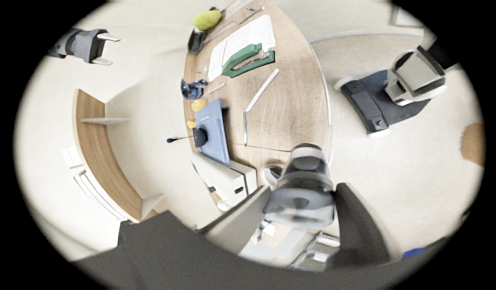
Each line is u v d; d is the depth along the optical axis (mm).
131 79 225
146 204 317
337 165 762
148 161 411
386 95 231
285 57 114
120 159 292
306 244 836
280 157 205
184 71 396
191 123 481
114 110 228
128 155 327
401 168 282
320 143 139
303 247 780
